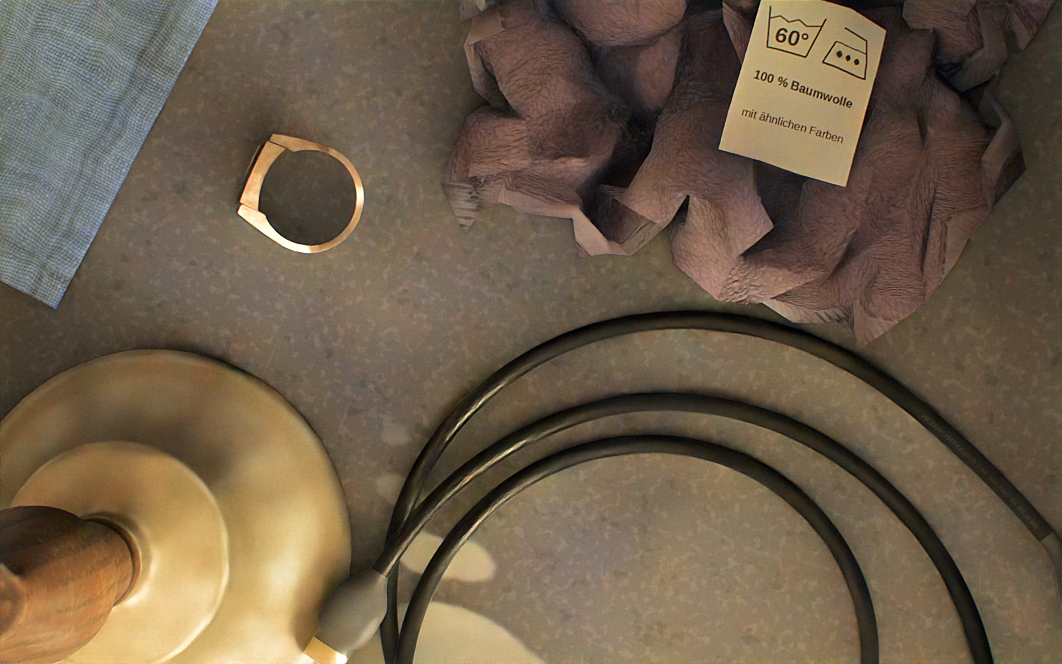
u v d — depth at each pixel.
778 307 0.516
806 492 0.518
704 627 0.517
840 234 0.502
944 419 0.519
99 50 0.522
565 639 0.517
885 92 0.498
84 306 0.521
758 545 0.518
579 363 0.520
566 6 0.506
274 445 0.508
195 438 0.491
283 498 0.502
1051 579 0.517
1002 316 0.519
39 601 0.365
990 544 0.517
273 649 0.505
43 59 0.522
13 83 0.522
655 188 0.488
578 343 0.516
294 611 0.505
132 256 0.522
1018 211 0.520
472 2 0.495
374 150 0.522
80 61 0.522
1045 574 0.517
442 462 0.519
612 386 0.520
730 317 0.516
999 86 0.522
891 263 0.504
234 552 0.472
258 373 0.520
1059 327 0.519
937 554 0.513
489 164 0.497
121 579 0.432
